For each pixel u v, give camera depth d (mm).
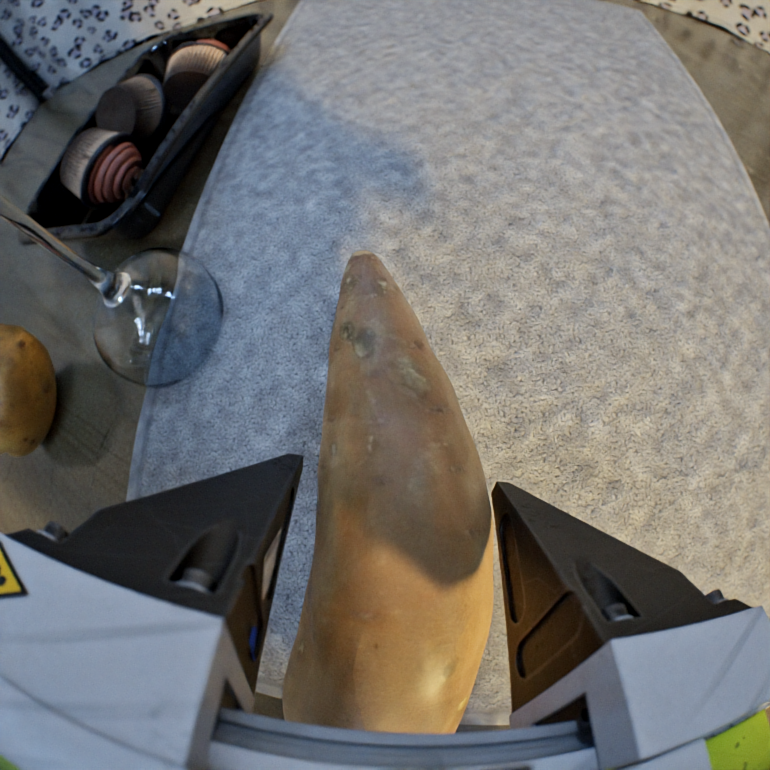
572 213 200
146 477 198
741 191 189
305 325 205
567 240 197
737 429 158
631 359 176
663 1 259
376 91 248
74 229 197
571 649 55
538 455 173
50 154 332
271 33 309
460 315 194
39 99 404
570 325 185
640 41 241
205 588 50
